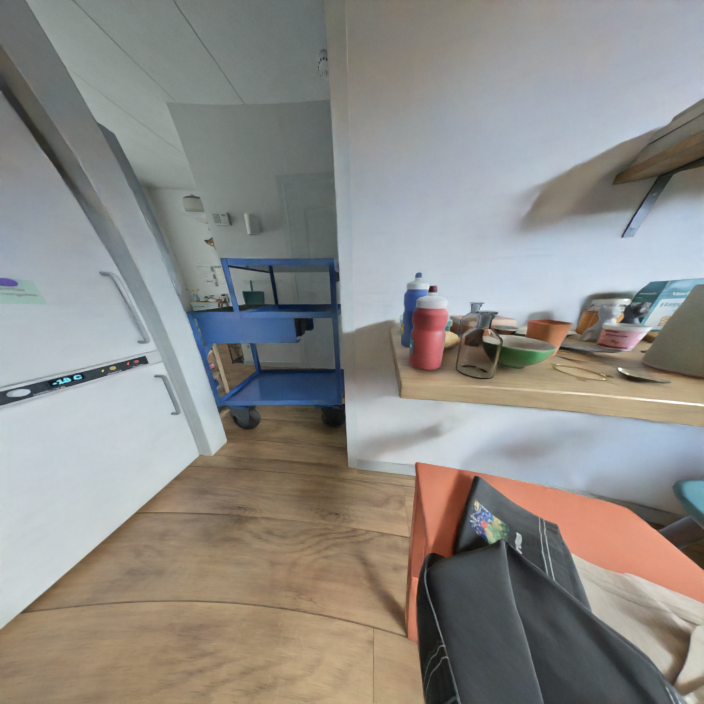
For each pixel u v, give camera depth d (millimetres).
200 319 1107
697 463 832
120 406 825
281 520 864
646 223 603
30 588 731
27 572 719
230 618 661
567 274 658
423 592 264
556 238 628
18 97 691
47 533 730
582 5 507
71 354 716
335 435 1321
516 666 231
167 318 922
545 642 244
